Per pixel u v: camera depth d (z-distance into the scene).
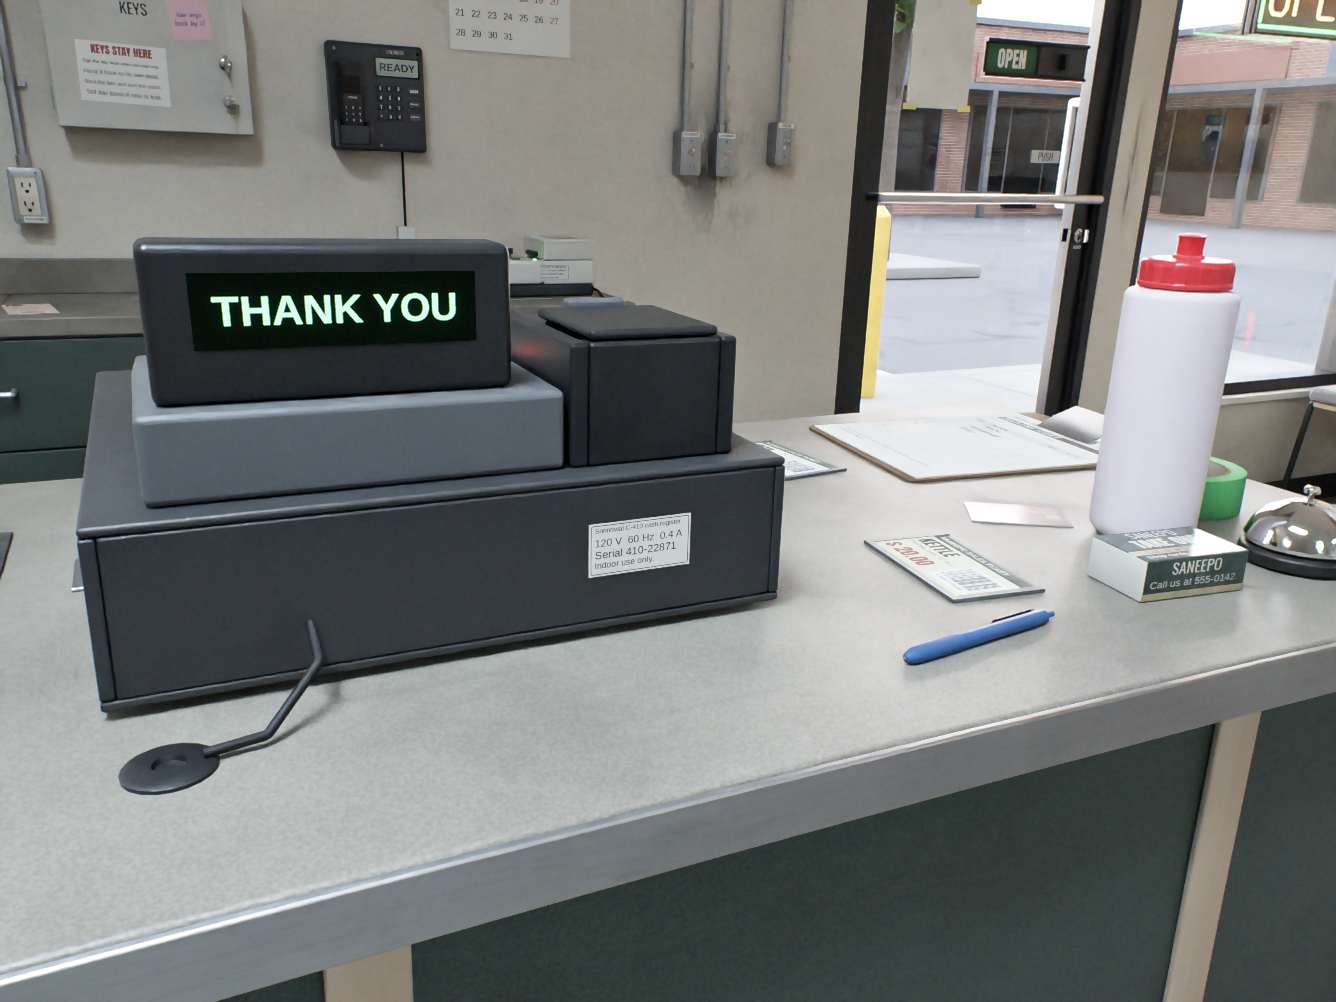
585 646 0.674
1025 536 0.902
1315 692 0.720
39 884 0.449
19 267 2.166
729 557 0.713
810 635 0.700
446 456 0.629
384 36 2.343
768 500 0.713
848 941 0.662
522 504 0.637
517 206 2.571
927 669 0.659
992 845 0.695
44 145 2.140
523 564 0.648
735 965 0.625
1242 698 0.687
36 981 0.405
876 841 0.648
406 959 0.519
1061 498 1.009
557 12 2.482
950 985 0.717
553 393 0.648
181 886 0.449
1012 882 0.715
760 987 0.640
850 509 0.957
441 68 2.411
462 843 0.480
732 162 2.726
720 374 0.694
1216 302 0.814
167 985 0.427
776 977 0.643
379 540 0.605
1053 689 0.640
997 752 0.602
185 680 0.581
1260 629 0.735
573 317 0.697
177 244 0.554
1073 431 1.223
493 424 0.636
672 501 0.681
